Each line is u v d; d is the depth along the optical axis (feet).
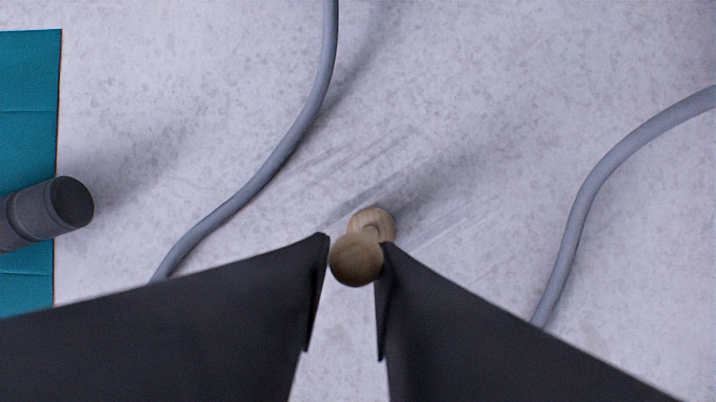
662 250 0.616
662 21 0.617
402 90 0.648
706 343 0.611
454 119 0.641
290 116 0.662
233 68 0.669
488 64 0.637
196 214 0.674
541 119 0.631
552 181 0.630
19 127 0.697
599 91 0.624
